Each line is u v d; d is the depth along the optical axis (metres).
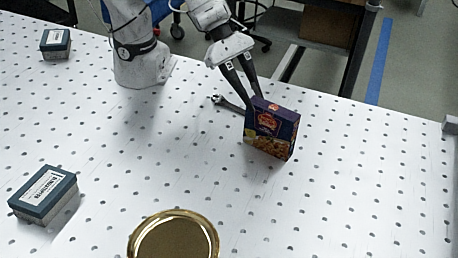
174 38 3.122
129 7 1.055
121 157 0.966
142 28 1.090
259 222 0.847
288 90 1.230
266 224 0.844
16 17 1.480
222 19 0.901
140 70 1.160
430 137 1.101
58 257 0.755
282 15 2.218
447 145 1.079
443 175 0.995
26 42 1.348
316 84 2.770
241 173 0.951
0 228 0.795
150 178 0.921
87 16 3.332
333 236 0.832
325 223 0.856
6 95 1.121
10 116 1.054
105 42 1.382
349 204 0.900
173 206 0.864
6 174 0.902
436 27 3.612
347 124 1.126
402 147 1.061
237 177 0.941
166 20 3.370
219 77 1.261
